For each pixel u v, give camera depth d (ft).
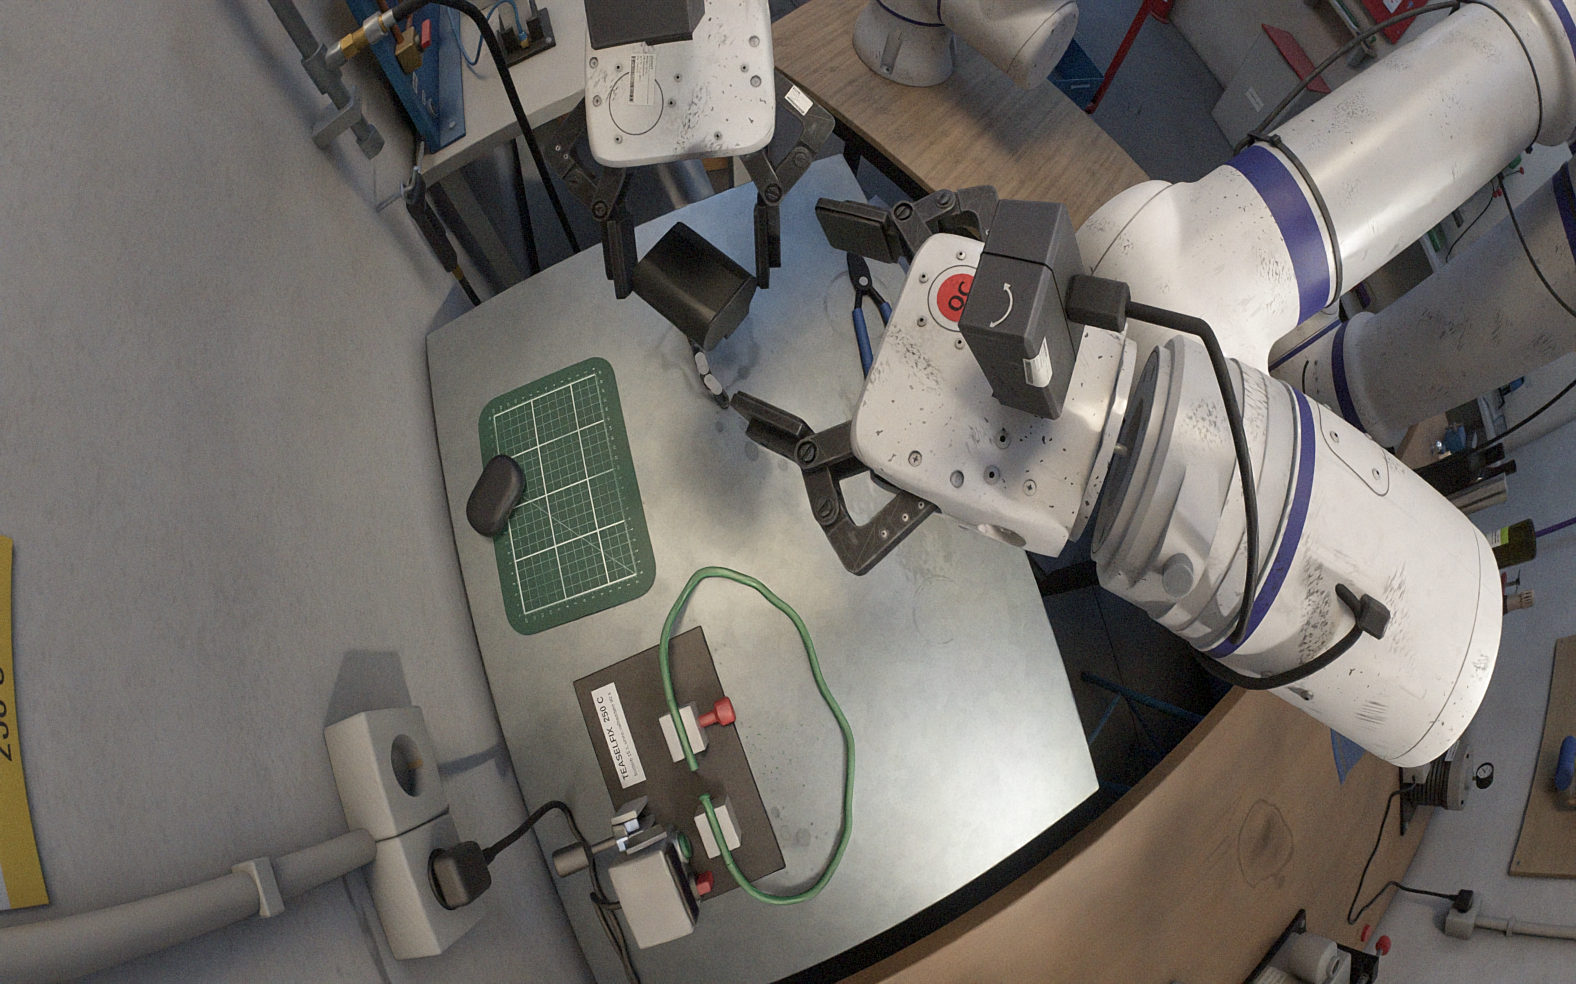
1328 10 3.538
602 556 1.783
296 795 0.715
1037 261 0.414
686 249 0.941
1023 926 1.529
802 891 1.574
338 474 1.207
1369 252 0.501
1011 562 1.801
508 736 1.661
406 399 1.740
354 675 1.046
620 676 1.688
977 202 0.742
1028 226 0.428
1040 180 2.547
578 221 4.645
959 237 0.698
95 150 0.333
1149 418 0.495
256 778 0.627
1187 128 6.231
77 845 0.197
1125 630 4.634
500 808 1.502
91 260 0.372
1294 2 4.131
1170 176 5.927
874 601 1.772
